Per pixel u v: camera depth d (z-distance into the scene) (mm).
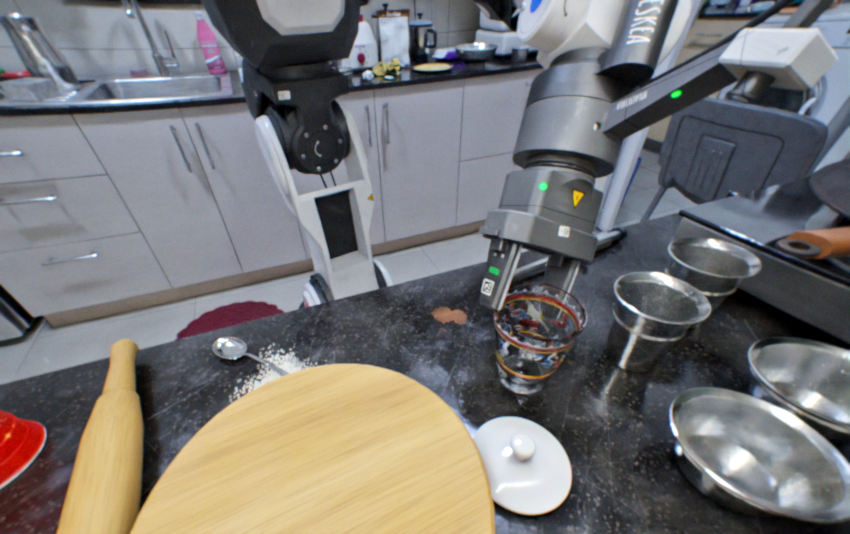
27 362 1616
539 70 1825
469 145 1919
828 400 372
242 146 1559
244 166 1605
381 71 1707
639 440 345
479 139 1919
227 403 387
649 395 381
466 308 488
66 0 1605
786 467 312
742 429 332
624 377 398
